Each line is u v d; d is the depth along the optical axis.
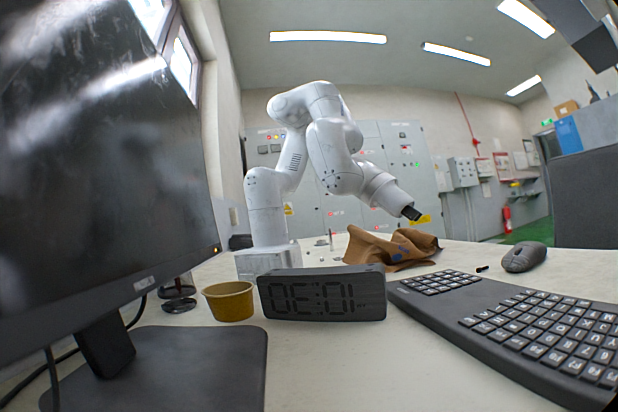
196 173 0.328
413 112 3.223
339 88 3.152
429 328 0.177
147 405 0.078
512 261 0.241
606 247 0.267
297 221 2.289
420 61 2.511
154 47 0.193
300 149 0.605
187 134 0.312
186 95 0.323
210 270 0.642
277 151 2.339
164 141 0.225
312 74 2.841
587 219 0.360
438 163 2.975
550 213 3.281
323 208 2.325
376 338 0.187
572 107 1.466
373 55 2.429
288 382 0.133
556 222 0.490
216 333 0.213
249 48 2.115
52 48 0.051
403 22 1.740
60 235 0.071
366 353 0.163
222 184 1.296
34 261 0.050
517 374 0.063
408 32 1.910
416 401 0.086
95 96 0.104
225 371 0.138
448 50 2.090
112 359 0.111
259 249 0.486
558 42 1.140
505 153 3.343
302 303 0.256
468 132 3.300
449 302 0.198
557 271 0.176
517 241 2.378
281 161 0.624
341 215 2.332
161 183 0.204
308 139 0.421
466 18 1.458
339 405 0.099
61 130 0.076
